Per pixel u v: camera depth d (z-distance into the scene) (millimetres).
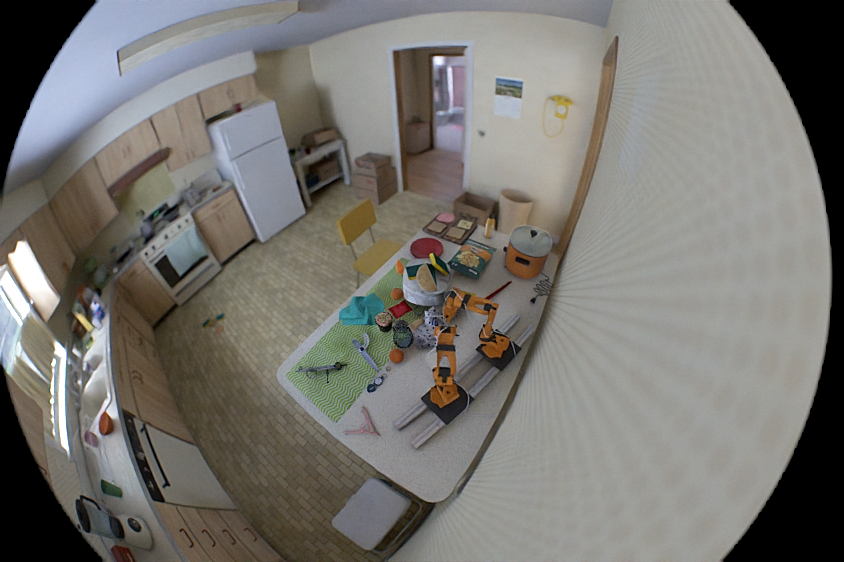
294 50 2498
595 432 188
